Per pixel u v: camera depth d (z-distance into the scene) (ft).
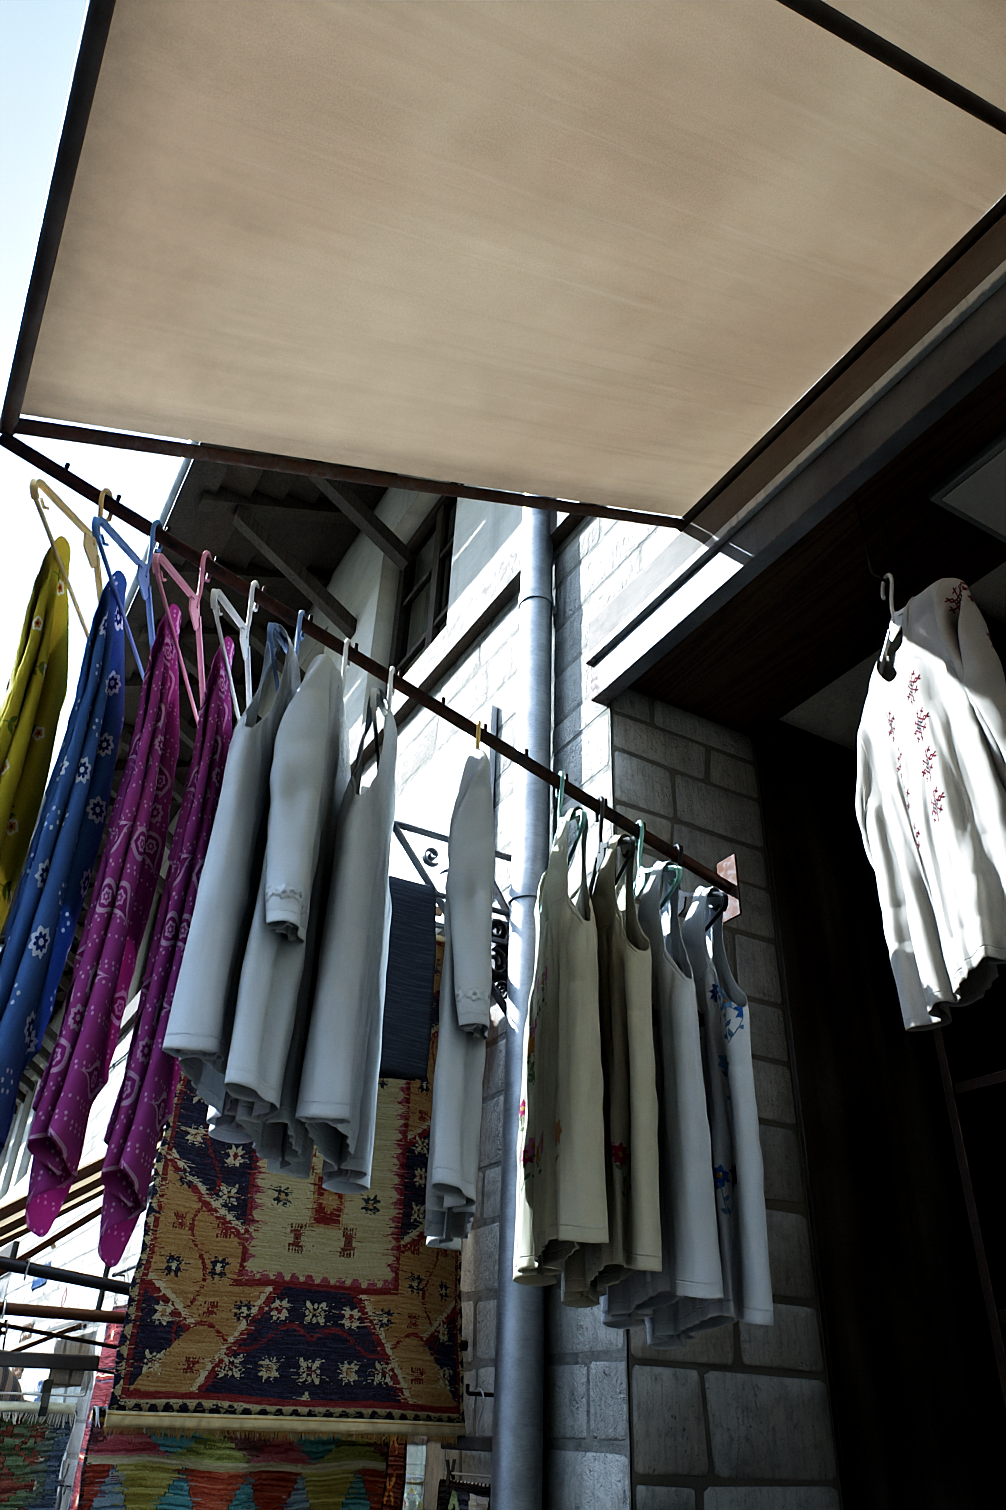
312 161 4.388
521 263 5.148
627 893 5.298
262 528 15.825
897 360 6.082
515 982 7.470
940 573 7.183
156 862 4.488
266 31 3.886
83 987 3.947
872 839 6.116
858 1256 6.858
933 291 5.983
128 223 4.431
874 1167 7.291
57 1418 5.878
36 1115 3.705
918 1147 7.598
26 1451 5.752
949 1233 7.362
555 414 6.299
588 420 6.440
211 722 4.679
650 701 8.449
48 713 4.523
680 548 7.638
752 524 6.930
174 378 5.261
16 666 4.388
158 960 4.122
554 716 8.971
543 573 9.573
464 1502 6.435
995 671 4.917
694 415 6.705
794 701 8.469
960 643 5.088
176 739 4.800
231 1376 6.269
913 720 5.645
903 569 7.162
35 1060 37.456
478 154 4.566
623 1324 5.257
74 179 4.121
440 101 4.306
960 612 5.143
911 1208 7.289
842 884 8.542
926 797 5.413
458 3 3.983
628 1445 5.561
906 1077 7.873
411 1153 7.354
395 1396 6.533
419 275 5.045
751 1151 4.568
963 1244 7.382
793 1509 5.850
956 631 5.250
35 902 3.998
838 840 8.782
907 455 6.344
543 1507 6.001
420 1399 6.619
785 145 5.008
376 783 4.608
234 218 4.527
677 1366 5.902
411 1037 6.984
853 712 8.579
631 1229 4.319
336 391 5.634
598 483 7.107
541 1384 6.183
